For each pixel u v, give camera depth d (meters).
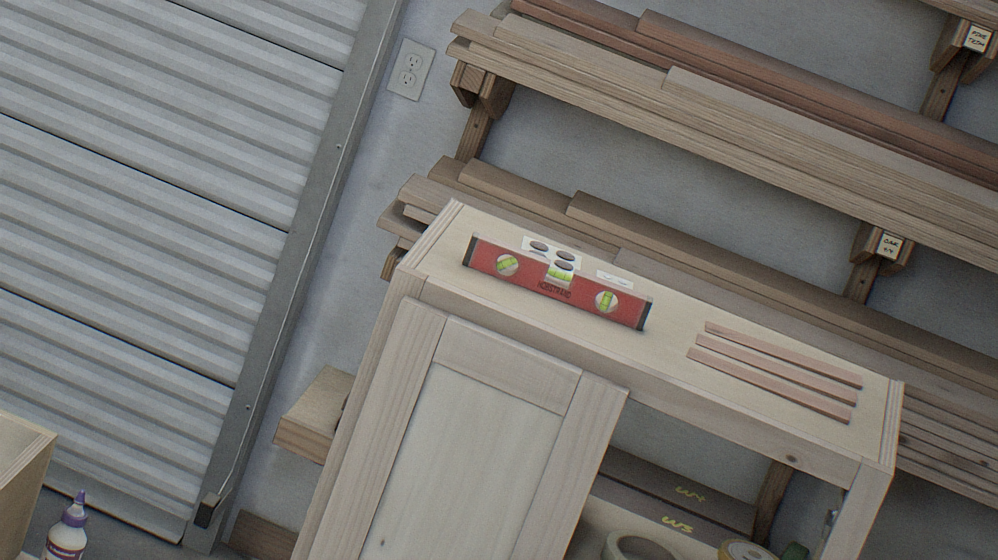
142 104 4.886
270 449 5.012
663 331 2.884
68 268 4.984
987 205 4.140
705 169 4.647
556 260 2.985
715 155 4.234
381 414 2.823
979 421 4.219
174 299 4.941
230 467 4.953
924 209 4.155
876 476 2.699
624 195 4.701
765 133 4.211
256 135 4.825
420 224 4.454
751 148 4.215
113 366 4.990
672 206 4.679
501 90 4.493
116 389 5.000
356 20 4.732
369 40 4.691
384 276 4.448
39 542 4.849
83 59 4.893
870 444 2.758
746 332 2.970
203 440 4.968
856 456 2.712
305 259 4.812
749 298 4.440
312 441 4.509
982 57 4.088
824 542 2.757
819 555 2.756
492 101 4.419
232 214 4.869
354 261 4.879
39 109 4.944
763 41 4.568
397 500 2.846
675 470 4.784
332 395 4.714
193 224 4.890
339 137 4.747
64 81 4.919
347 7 4.739
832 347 4.290
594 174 4.708
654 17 4.440
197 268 4.914
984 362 4.408
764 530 4.665
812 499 4.720
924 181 4.160
